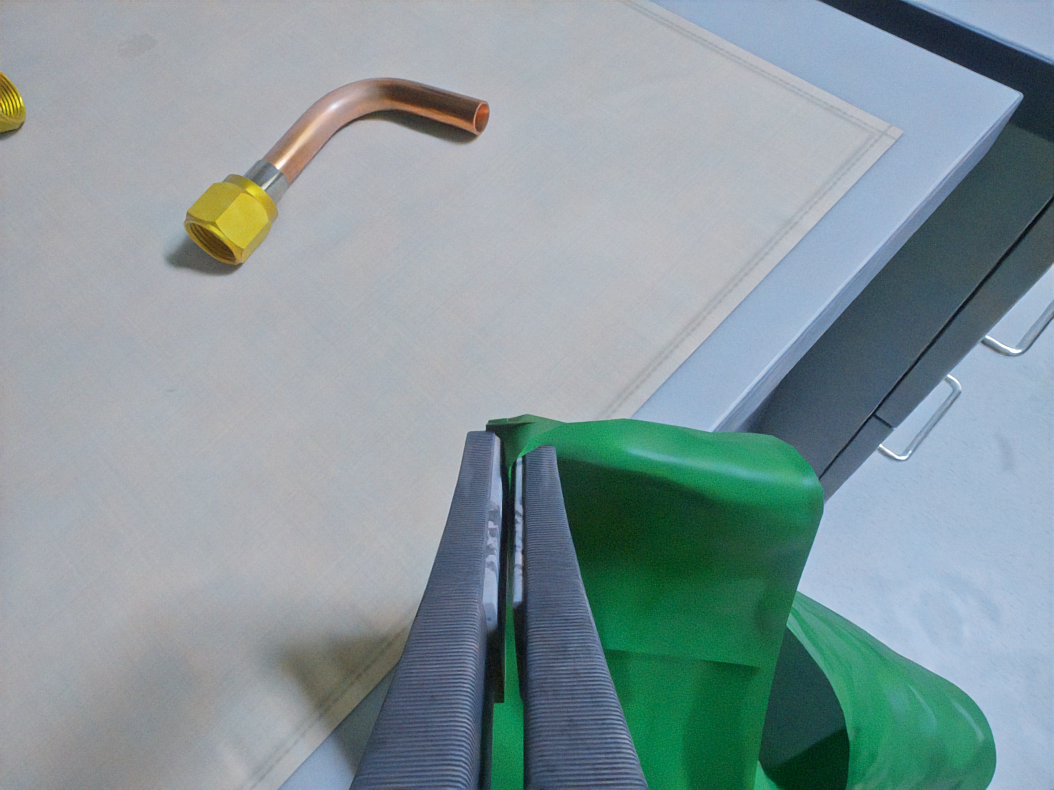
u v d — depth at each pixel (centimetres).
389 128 29.0
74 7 34.2
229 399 24.2
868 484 111.1
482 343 24.2
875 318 44.1
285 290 26.0
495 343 24.2
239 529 22.2
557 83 29.2
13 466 23.9
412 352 24.3
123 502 22.9
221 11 33.1
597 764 5.0
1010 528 106.4
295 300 25.7
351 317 25.2
